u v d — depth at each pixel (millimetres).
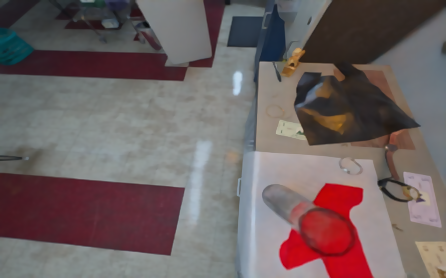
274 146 426
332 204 352
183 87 1655
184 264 1012
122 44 1995
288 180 386
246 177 433
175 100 1585
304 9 566
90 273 1007
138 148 1371
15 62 1892
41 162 1343
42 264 1036
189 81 1689
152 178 1256
